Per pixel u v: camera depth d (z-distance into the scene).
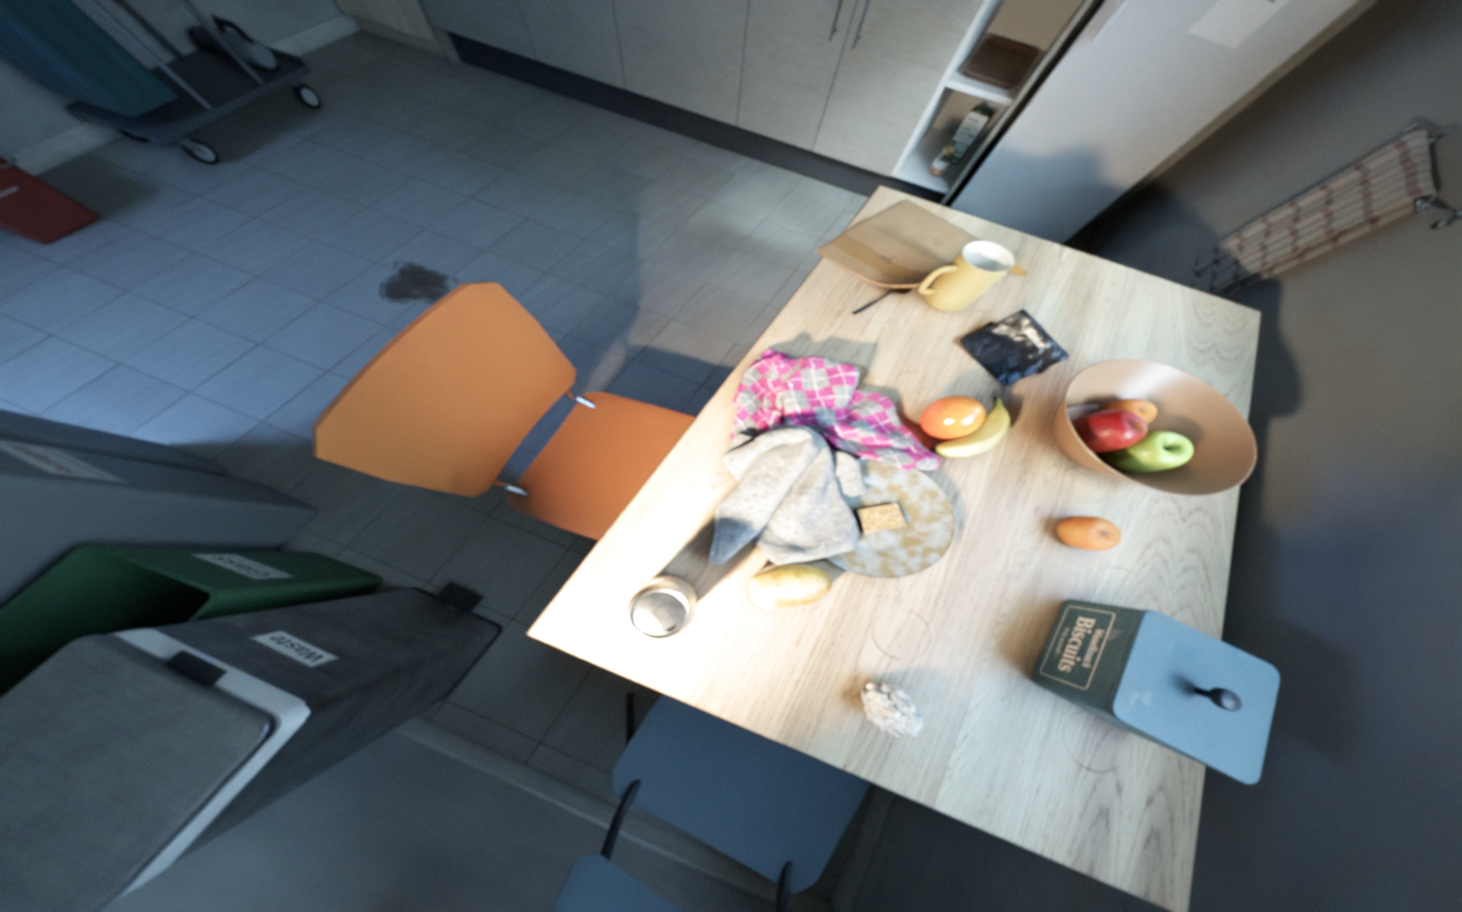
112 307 1.301
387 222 1.524
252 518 0.956
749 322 1.485
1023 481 0.517
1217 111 1.106
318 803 0.674
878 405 0.513
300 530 1.098
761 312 1.510
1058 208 1.475
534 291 1.459
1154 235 1.393
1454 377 0.535
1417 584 0.461
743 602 0.435
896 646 0.431
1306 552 0.560
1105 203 1.405
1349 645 0.478
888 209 0.685
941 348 0.588
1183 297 0.669
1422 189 0.659
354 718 0.636
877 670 0.421
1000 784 0.392
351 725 0.642
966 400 0.465
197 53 1.572
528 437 1.250
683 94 1.633
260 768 0.501
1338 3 0.890
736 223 1.672
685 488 0.478
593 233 1.587
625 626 0.417
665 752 0.620
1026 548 0.484
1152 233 1.412
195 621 0.597
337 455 0.423
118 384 1.208
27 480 0.615
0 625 0.642
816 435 0.446
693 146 1.833
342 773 0.746
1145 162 1.263
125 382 1.212
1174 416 0.533
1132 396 0.547
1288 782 0.457
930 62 1.261
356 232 1.494
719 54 1.456
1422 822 0.377
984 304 0.627
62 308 1.285
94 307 1.295
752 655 0.417
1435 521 0.477
